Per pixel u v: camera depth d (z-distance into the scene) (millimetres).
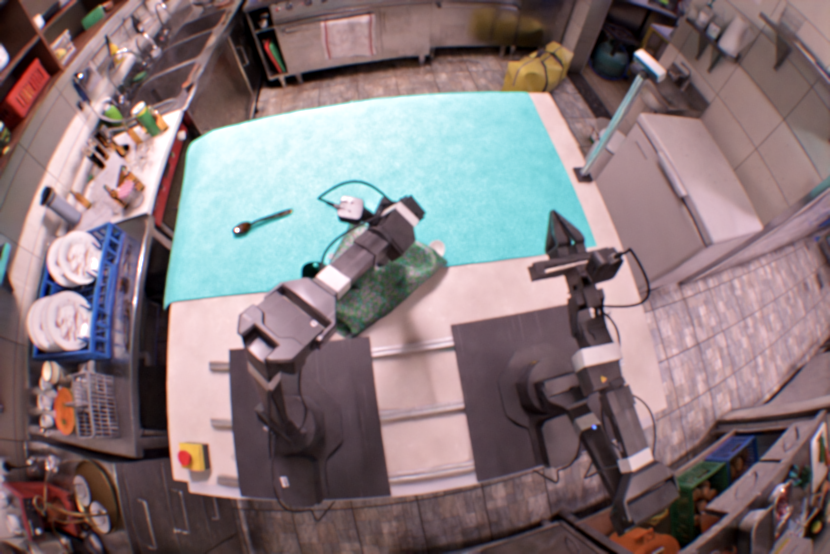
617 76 2795
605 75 2704
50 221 830
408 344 755
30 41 403
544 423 630
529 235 901
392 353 745
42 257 772
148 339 1510
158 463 787
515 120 1093
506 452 650
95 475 533
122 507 517
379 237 516
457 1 2099
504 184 971
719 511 624
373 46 2186
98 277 754
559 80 2451
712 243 1022
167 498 751
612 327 800
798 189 852
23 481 345
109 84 1171
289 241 872
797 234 1650
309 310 414
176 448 619
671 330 1713
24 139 611
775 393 1476
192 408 671
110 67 1079
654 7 2143
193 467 564
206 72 1395
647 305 1780
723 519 559
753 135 1061
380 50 2307
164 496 739
